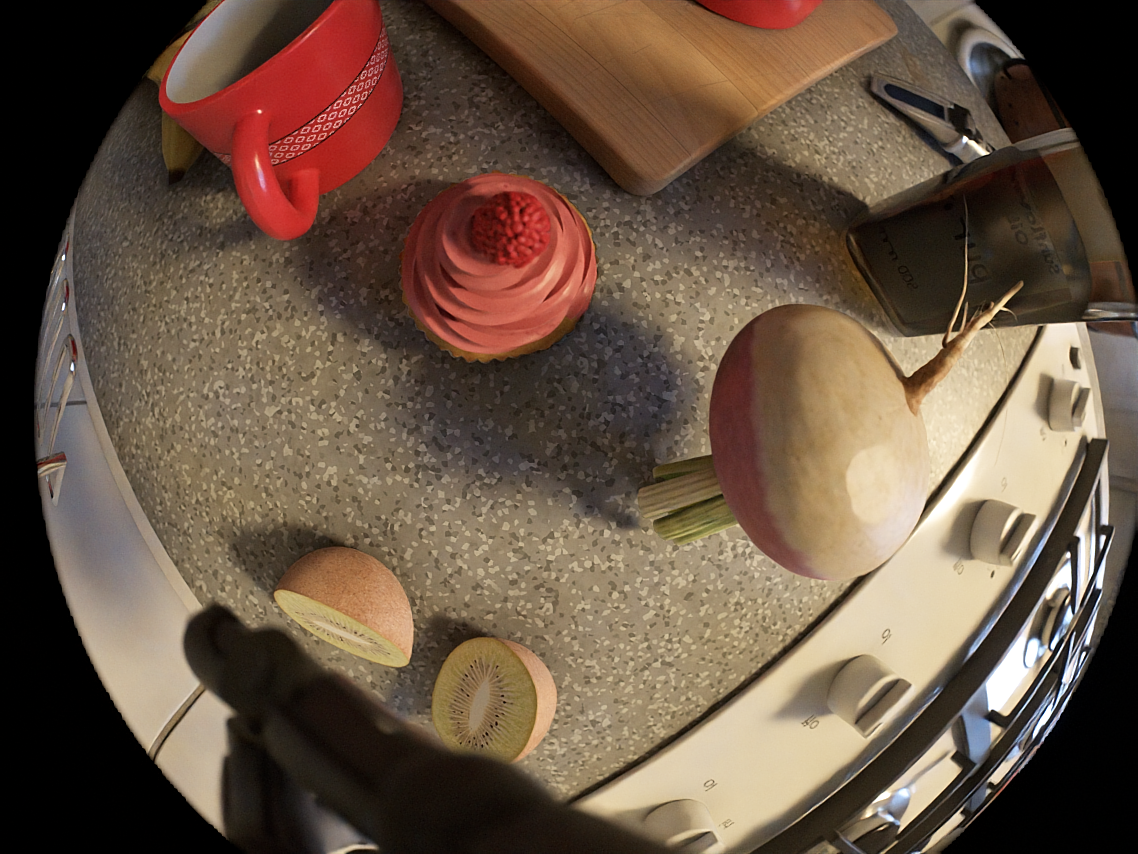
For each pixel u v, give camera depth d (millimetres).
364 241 185
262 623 183
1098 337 1058
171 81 85
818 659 216
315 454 185
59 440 117
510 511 198
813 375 116
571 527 202
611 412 202
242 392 179
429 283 139
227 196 173
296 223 135
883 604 221
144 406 170
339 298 184
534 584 200
